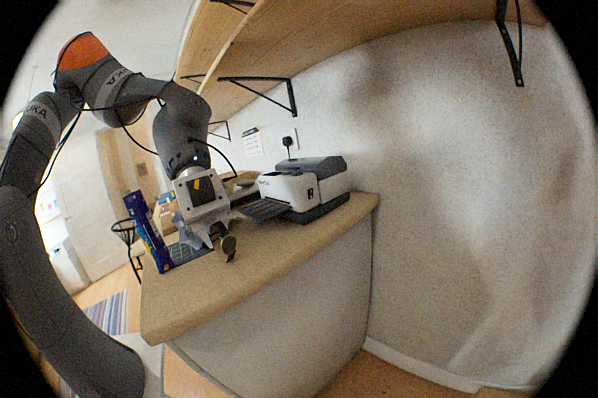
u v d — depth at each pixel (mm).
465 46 180
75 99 168
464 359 321
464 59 198
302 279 353
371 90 397
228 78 446
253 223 452
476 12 98
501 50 117
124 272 1751
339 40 333
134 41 988
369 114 430
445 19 168
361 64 384
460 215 324
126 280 1576
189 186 260
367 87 402
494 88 174
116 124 250
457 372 338
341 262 437
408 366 535
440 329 411
